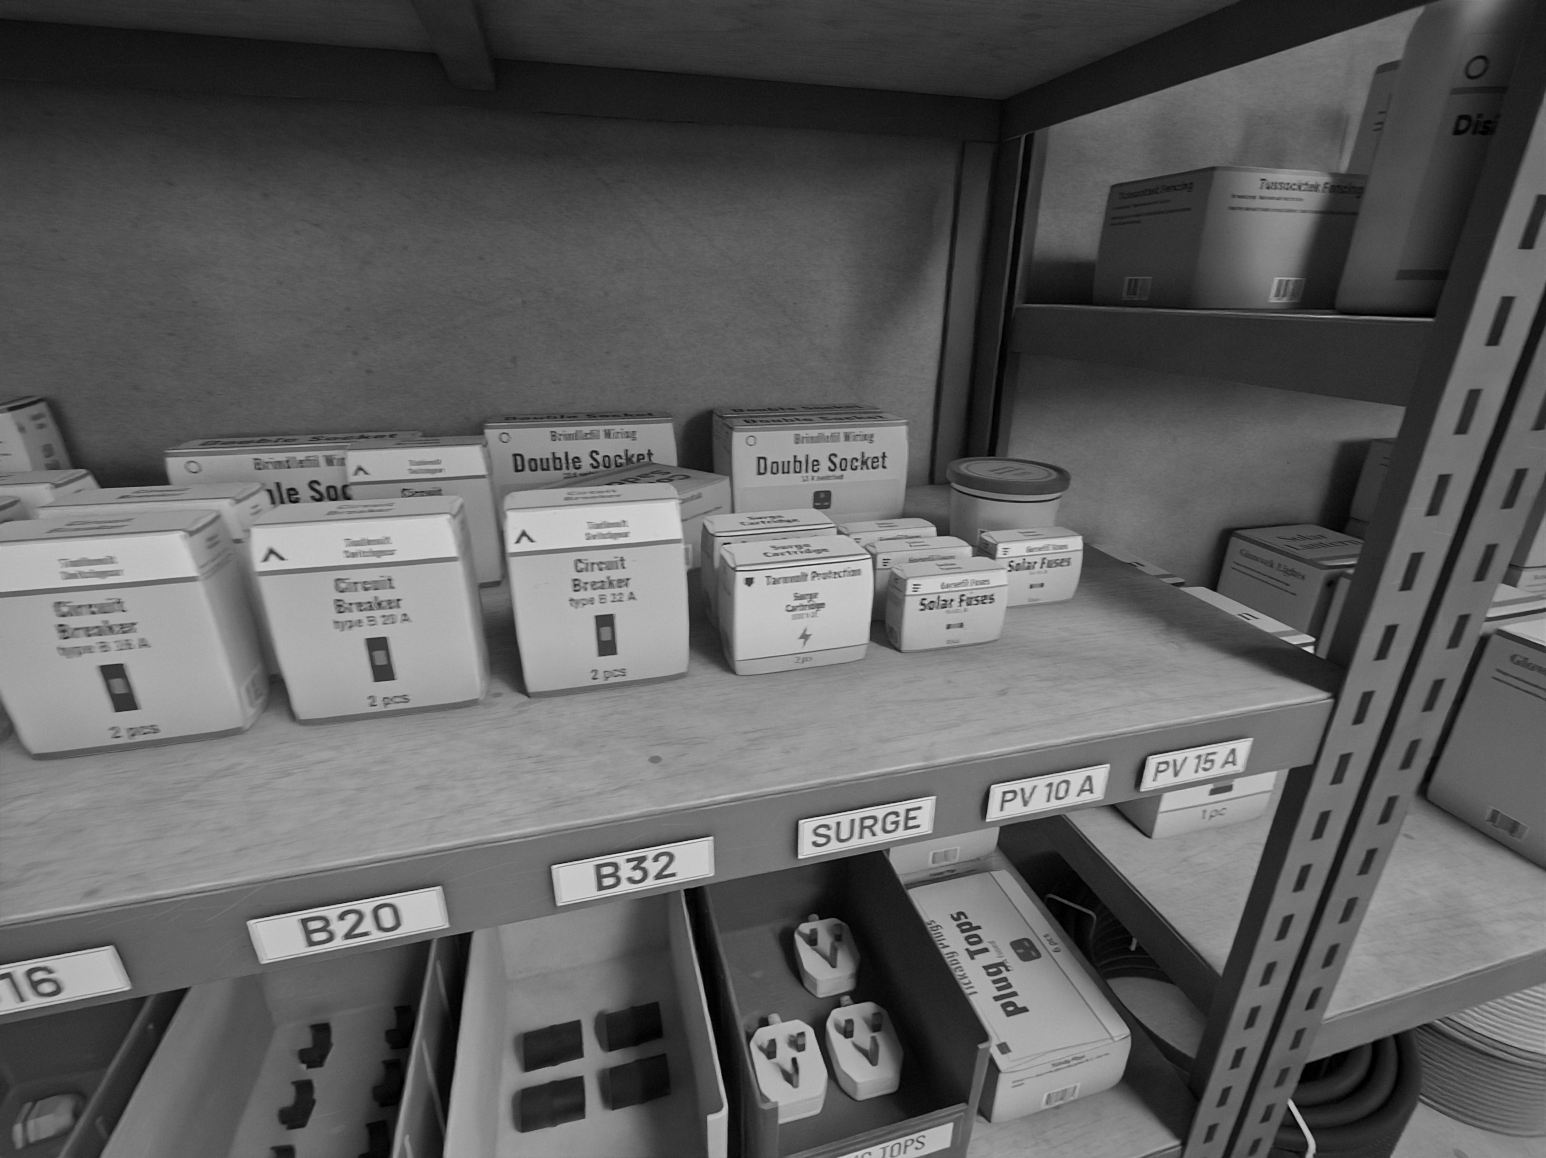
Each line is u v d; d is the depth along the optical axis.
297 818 0.280
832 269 0.672
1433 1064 0.862
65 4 0.441
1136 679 0.386
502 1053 0.554
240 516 0.348
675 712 0.353
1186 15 0.445
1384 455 0.865
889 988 0.596
